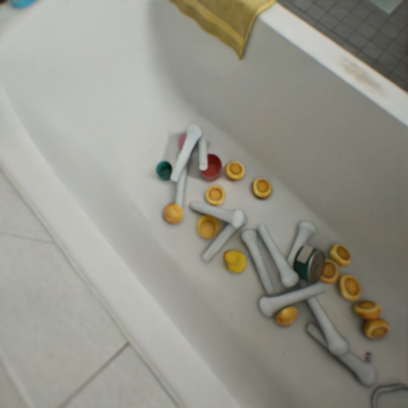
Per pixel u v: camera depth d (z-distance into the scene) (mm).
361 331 707
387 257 699
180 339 337
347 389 664
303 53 501
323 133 597
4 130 436
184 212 817
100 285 357
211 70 748
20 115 465
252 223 806
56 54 606
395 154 494
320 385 666
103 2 617
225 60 679
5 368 164
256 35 554
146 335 337
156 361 328
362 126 508
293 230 798
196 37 691
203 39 679
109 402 219
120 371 268
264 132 761
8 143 428
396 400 650
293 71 545
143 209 810
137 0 657
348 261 726
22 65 542
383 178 552
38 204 394
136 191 832
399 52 1222
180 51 766
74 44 625
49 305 250
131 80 810
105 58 710
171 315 362
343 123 537
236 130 852
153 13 688
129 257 409
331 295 738
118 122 847
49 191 401
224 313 700
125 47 734
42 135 506
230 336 604
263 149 813
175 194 836
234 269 729
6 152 423
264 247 783
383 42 1242
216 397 316
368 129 502
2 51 500
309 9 1313
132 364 300
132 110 863
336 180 666
